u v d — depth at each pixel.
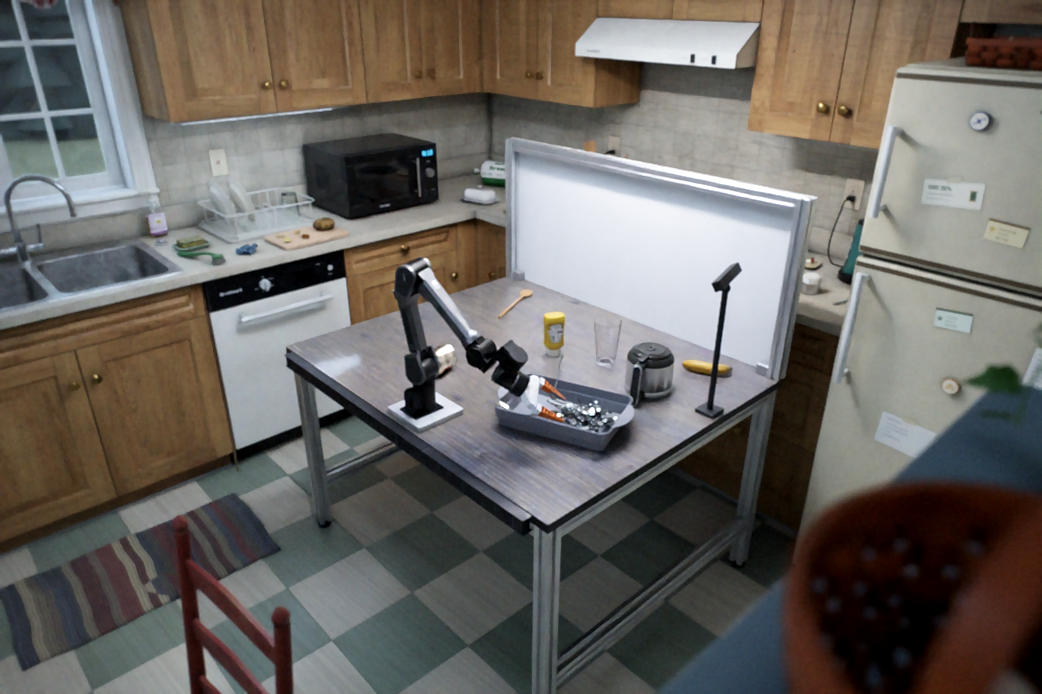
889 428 2.148
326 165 3.338
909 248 1.959
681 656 2.274
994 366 0.616
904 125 1.880
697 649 2.299
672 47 2.688
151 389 2.768
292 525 2.824
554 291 2.973
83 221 2.951
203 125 3.151
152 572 2.585
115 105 2.911
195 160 3.175
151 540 2.736
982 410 0.685
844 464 2.294
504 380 1.896
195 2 2.695
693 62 2.623
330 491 3.017
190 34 2.719
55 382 2.539
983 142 1.761
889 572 0.408
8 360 2.413
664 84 3.263
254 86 2.941
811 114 2.505
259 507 2.921
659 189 2.449
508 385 1.902
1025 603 0.227
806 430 2.551
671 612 2.437
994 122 1.733
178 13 2.672
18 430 2.503
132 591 2.503
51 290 2.534
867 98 2.354
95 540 2.741
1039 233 1.731
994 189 1.773
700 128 3.193
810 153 2.864
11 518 2.581
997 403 0.697
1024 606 0.227
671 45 2.697
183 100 2.774
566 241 2.846
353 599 2.481
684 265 2.466
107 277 2.963
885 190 1.961
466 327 1.909
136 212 3.074
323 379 2.294
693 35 2.670
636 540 2.756
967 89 1.754
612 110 3.520
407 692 2.152
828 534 0.374
